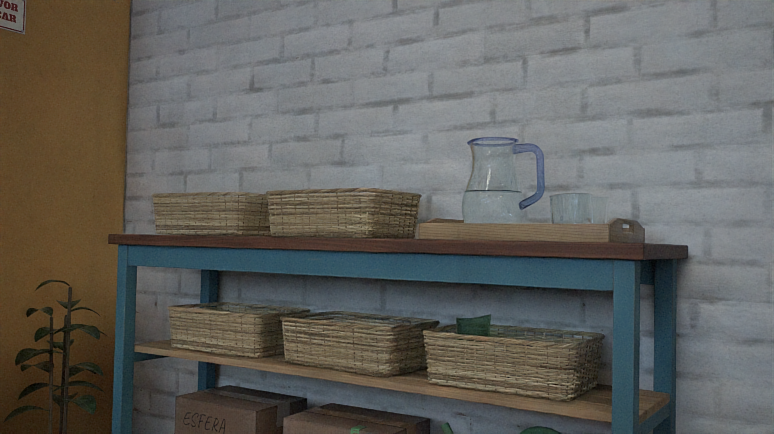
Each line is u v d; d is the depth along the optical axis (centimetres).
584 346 151.4
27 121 239.8
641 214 170.5
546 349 148.6
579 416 142.2
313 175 223.2
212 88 248.4
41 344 243.9
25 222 239.2
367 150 212.8
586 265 138.5
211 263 192.2
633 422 132.4
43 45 244.5
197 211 204.7
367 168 212.5
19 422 237.6
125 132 271.6
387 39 210.9
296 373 180.5
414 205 188.1
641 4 172.7
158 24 265.1
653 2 171.2
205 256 193.5
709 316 161.6
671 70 168.4
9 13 234.4
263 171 235.0
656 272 161.9
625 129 173.3
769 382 155.3
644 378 168.5
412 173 204.2
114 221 267.6
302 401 206.8
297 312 204.4
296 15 229.4
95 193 261.0
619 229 146.2
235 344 214.8
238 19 243.2
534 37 186.4
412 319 191.5
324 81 223.1
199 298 248.4
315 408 194.9
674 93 167.4
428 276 156.9
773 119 156.7
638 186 171.5
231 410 195.9
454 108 198.0
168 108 259.8
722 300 160.9
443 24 200.7
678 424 164.2
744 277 158.2
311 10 226.5
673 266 160.3
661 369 160.6
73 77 253.7
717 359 160.5
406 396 202.4
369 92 213.3
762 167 157.2
